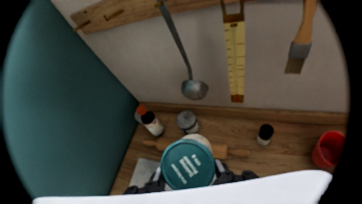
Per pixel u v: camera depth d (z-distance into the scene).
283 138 0.510
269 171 0.469
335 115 0.430
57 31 0.400
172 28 0.307
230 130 0.593
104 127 0.580
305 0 0.185
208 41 0.372
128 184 0.598
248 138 0.554
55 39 0.397
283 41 0.313
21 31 0.308
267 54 0.354
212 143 0.545
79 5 0.369
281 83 0.417
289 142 0.496
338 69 0.313
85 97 0.502
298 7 0.245
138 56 0.486
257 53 0.360
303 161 0.447
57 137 0.417
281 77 0.399
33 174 0.347
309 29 0.218
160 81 0.572
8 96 0.296
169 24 0.300
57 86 0.414
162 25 0.367
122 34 0.424
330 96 0.394
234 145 0.556
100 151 0.564
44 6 0.353
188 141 0.177
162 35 0.393
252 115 0.565
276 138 0.519
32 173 0.344
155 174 0.178
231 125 0.604
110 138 0.610
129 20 0.357
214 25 0.332
